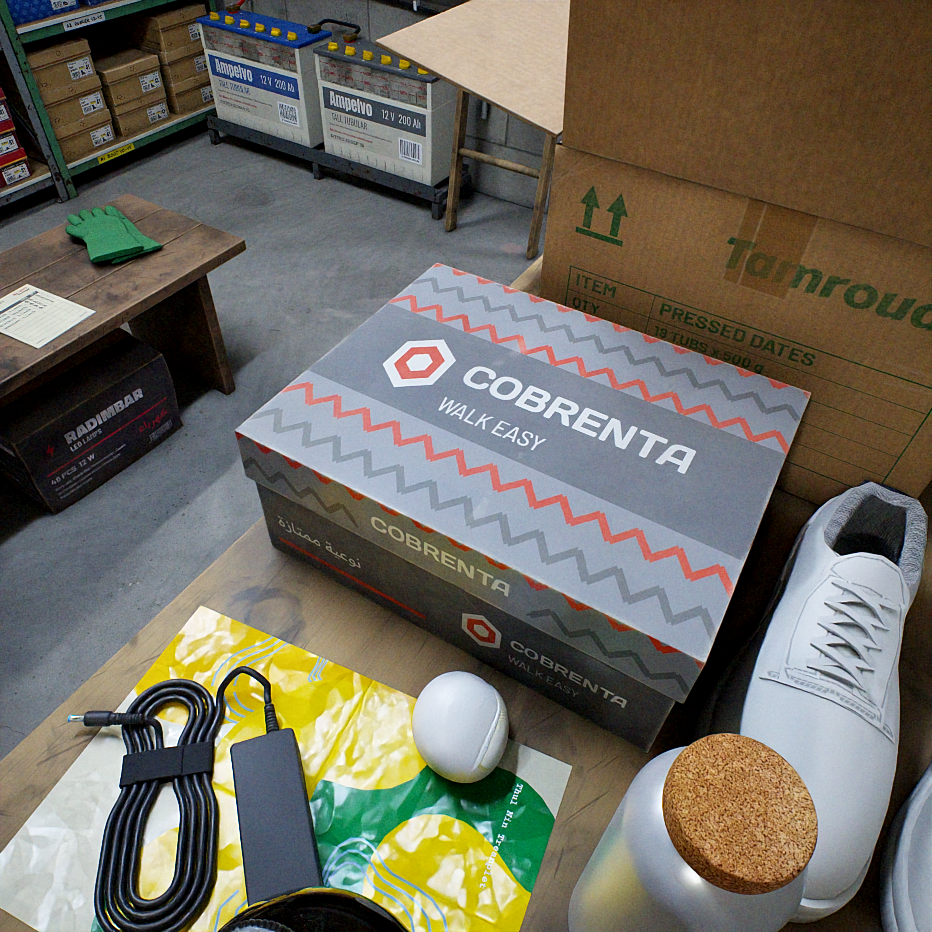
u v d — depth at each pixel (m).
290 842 0.414
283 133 2.905
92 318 1.531
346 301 2.338
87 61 2.616
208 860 0.424
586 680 0.464
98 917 0.402
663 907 0.272
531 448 0.491
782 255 0.523
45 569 1.588
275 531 0.570
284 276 2.428
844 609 0.439
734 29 0.435
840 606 0.442
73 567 1.594
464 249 2.587
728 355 0.596
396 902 0.418
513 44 0.645
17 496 1.729
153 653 0.522
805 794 0.265
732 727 0.436
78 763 0.466
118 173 2.910
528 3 0.711
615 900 0.312
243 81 2.850
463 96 2.375
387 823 0.447
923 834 0.412
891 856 0.428
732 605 0.566
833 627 0.436
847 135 0.445
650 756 0.481
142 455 1.828
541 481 0.470
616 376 0.548
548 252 0.630
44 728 0.481
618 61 0.487
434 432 0.499
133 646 0.525
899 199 0.456
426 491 0.461
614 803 0.460
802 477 0.631
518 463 0.481
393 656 0.526
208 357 1.929
